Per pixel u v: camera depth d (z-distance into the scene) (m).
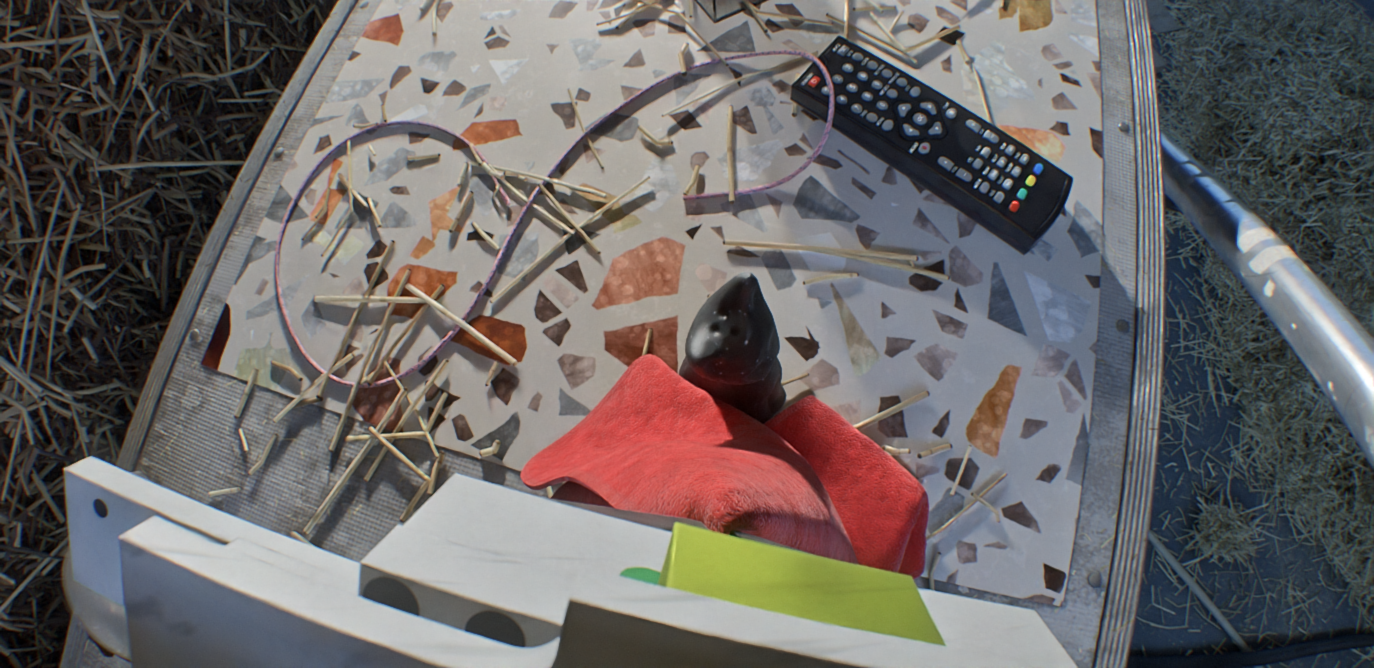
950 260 0.353
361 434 0.358
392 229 0.395
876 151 0.368
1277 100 1.250
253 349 0.381
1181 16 1.524
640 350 0.356
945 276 0.347
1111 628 0.286
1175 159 0.468
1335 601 1.055
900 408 0.330
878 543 0.299
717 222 0.373
